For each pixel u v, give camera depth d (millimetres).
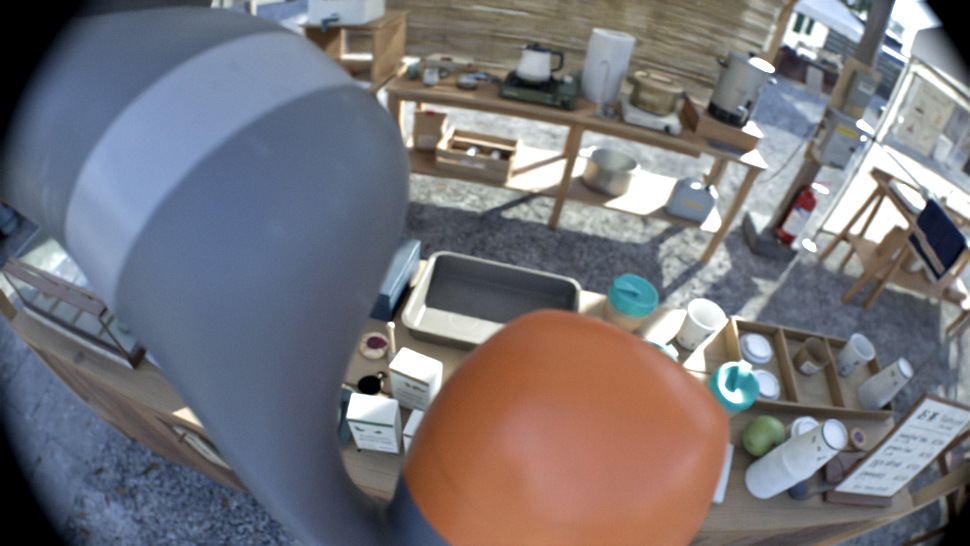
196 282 98
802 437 564
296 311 114
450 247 2266
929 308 2566
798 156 4147
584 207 2679
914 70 1659
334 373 143
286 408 124
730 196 3096
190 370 107
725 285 2339
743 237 2720
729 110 1890
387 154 136
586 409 128
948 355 2182
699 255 2506
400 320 836
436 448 150
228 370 108
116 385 616
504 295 911
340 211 117
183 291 98
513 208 2575
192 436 667
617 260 2373
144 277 96
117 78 86
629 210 2299
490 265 899
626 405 126
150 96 90
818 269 2620
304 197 108
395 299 813
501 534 127
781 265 2573
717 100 1914
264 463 121
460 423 146
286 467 127
